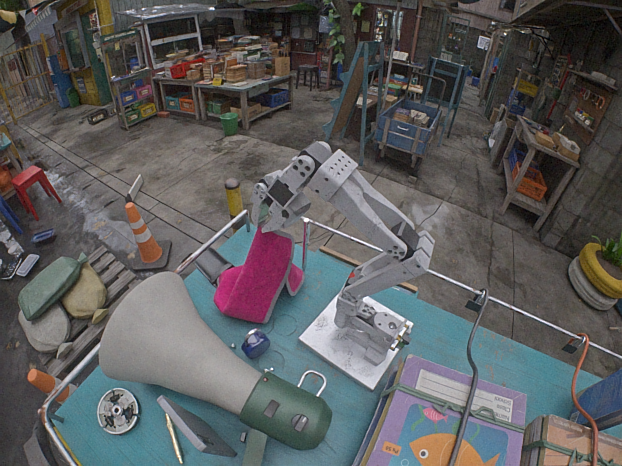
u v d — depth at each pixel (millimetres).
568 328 1451
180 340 327
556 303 1613
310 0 4184
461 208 2379
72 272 1288
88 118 3813
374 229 289
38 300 1108
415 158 2487
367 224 289
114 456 293
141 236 1598
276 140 3147
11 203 2205
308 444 302
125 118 3374
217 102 3427
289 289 488
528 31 4112
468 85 7673
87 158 2896
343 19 3923
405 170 2798
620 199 1435
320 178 280
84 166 2744
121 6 3238
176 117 3782
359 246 1963
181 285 398
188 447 328
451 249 1984
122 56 3720
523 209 2473
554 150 1764
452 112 4719
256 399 315
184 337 333
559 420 270
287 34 5803
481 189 2667
